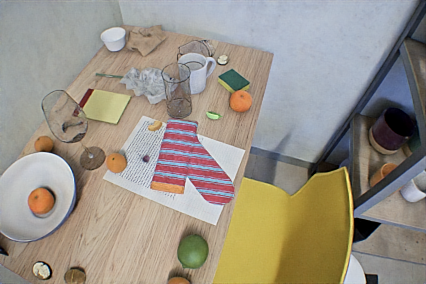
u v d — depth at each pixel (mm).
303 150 1391
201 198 619
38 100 691
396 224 814
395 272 1191
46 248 527
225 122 740
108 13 893
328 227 625
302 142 1338
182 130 702
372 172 903
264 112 1236
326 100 1062
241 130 729
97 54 878
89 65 846
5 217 510
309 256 661
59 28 685
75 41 774
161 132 712
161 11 926
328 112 1114
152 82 787
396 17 689
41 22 611
